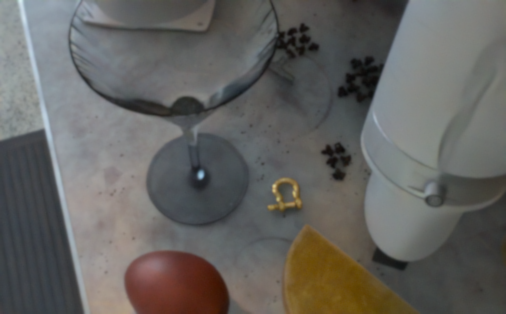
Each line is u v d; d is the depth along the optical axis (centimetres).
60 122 51.7
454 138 25.2
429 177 27.2
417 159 26.9
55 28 56.7
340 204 48.4
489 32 22.1
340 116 52.5
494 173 26.7
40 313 132.7
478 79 23.1
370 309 41.3
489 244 47.0
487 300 44.9
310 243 43.8
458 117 24.5
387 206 30.4
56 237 141.2
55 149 50.5
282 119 52.2
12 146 152.9
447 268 46.0
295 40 55.8
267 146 50.9
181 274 39.4
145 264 40.7
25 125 156.4
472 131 24.7
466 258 46.4
